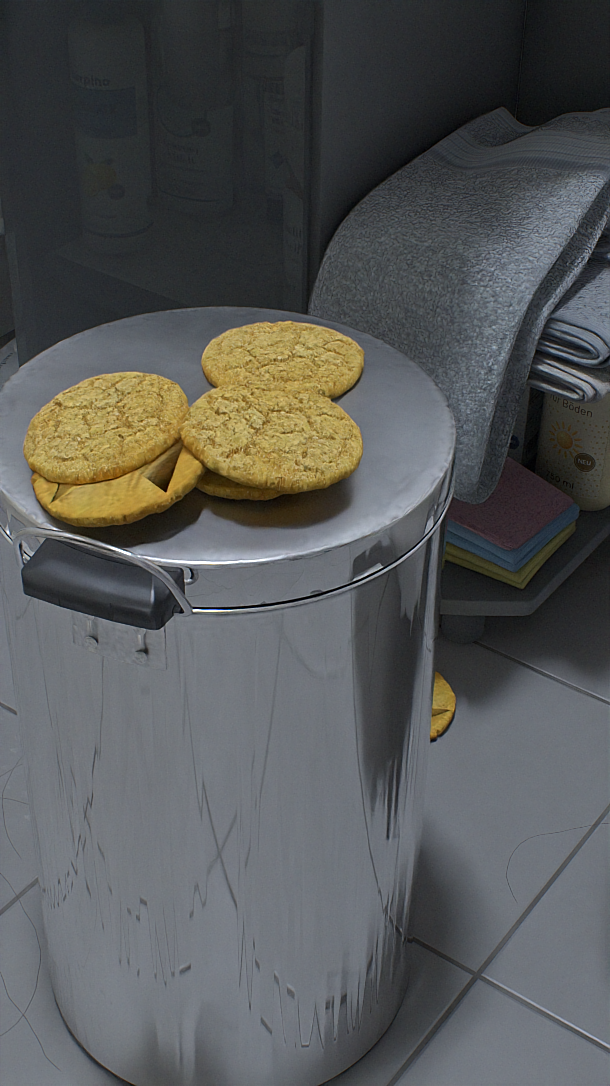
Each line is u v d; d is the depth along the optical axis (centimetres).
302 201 123.2
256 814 85.8
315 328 90.7
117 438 78.1
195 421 77.9
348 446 78.2
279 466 75.9
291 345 88.6
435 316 111.9
